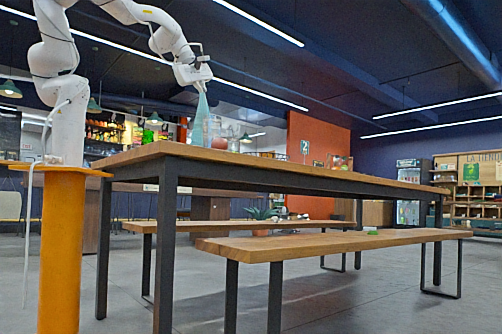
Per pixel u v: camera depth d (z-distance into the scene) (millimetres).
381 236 1432
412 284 2372
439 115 8502
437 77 6139
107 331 1324
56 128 960
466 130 7985
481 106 7687
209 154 967
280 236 1262
